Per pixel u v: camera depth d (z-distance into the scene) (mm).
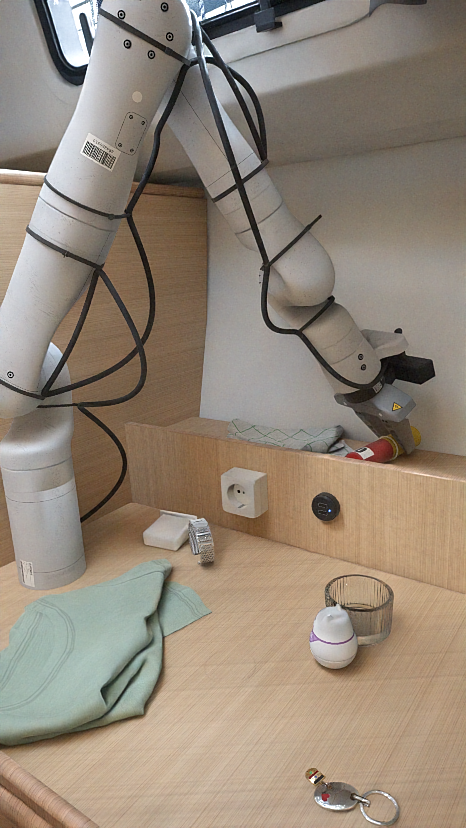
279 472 856
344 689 575
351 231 989
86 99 579
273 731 529
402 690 570
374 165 946
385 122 768
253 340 1128
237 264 1143
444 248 902
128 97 576
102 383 983
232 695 576
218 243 1163
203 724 542
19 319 669
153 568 762
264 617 697
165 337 1097
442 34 599
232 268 1152
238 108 782
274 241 680
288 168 1041
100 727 545
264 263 680
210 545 803
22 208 827
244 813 453
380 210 953
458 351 897
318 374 1041
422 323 932
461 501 705
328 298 791
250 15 705
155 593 708
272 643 649
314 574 784
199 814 454
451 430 900
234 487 887
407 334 946
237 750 511
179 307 1121
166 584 766
